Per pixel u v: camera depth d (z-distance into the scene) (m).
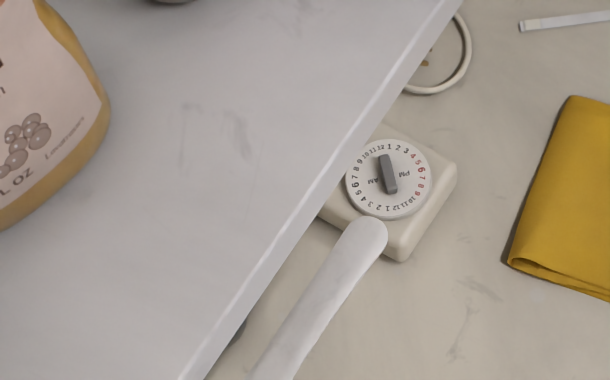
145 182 0.451
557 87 0.905
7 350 0.433
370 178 0.842
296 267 0.869
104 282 0.440
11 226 0.444
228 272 0.440
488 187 0.884
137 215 0.447
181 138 0.456
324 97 0.459
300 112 0.458
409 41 0.465
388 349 0.850
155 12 0.471
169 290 0.439
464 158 0.891
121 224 0.446
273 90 0.461
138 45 0.467
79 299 0.438
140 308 0.437
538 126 0.897
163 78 0.463
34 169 0.424
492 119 0.899
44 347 0.433
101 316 0.436
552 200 0.866
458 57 0.914
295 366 0.736
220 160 0.453
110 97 0.461
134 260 0.442
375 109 0.465
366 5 0.470
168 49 0.467
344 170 0.470
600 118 0.883
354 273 0.745
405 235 0.838
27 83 0.392
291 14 0.470
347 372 0.846
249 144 0.454
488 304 0.858
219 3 0.472
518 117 0.899
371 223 0.753
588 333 0.850
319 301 0.741
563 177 0.872
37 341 0.434
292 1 0.471
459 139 0.895
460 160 0.890
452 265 0.867
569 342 0.849
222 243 0.443
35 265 0.443
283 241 0.449
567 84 0.906
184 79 0.463
